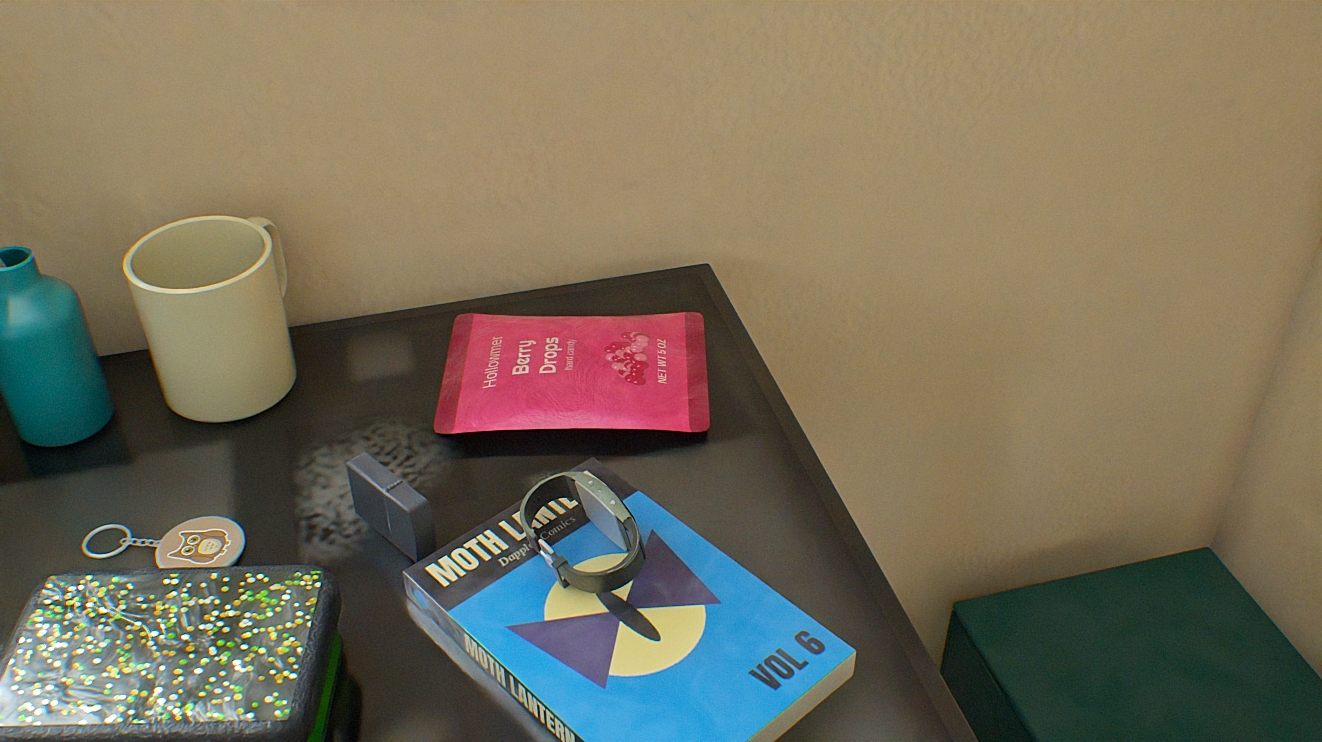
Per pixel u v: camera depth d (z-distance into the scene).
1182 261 1.073
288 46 0.770
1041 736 1.046
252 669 0.571
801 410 1.057
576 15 0.807
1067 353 1.101
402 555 0.693
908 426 1.102
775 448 0.761
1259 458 1.226
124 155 0.782
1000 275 1.029
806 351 1.021
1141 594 1.166
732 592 0.648
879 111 0.908
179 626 0.590
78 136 0.768
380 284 0.882
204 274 0.800
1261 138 1.017
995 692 1.102
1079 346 1.100
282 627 0.590
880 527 1.169
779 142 0.901
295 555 0.693
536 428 0.762
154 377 0.815
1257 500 1.239
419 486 0.735
